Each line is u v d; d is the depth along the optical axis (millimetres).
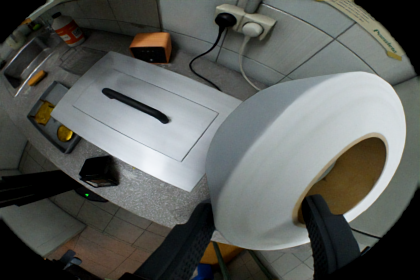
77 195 1144
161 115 173
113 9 303
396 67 114
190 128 204
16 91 386
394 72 129
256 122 56
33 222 594
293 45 256
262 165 50
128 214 1163
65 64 425
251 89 455
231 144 64
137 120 200
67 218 1000
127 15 332
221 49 385
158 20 333
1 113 676
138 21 358
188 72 449
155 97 208
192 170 198
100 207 1148
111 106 201
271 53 316
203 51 428
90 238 1051
